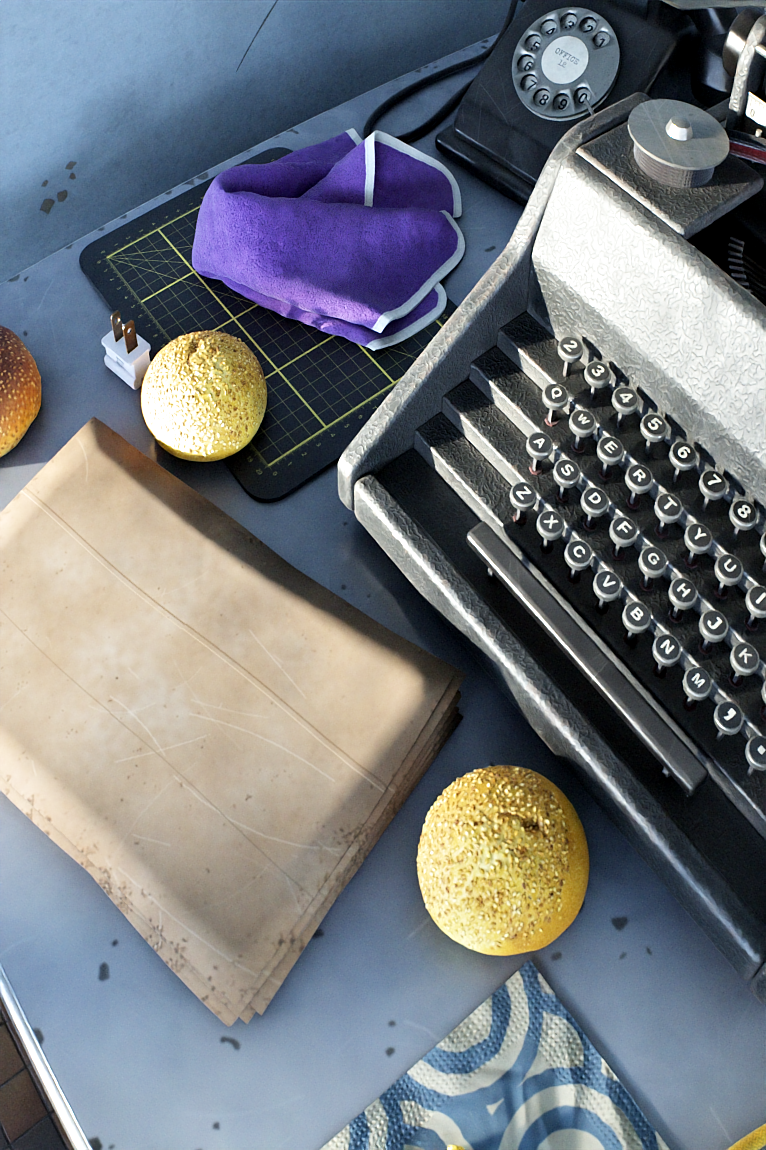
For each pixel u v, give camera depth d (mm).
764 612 442
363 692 482
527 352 532
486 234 691
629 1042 419
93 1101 403
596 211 487
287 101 904
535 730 478
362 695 481
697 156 473
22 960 433
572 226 499
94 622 503
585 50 681
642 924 446
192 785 458
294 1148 396
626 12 683
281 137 749
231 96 861
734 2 452
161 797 455
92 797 454
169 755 466
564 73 683
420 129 748
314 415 597
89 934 440
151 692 483
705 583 469
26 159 765
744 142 491
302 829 449
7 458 583
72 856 443
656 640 456
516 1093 408
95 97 774
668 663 451
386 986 432
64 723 473
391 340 624
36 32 708
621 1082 410
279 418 595
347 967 436
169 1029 420
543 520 490
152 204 707
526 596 479
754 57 481
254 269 623
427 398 533
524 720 500
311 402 602
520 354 534
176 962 424
